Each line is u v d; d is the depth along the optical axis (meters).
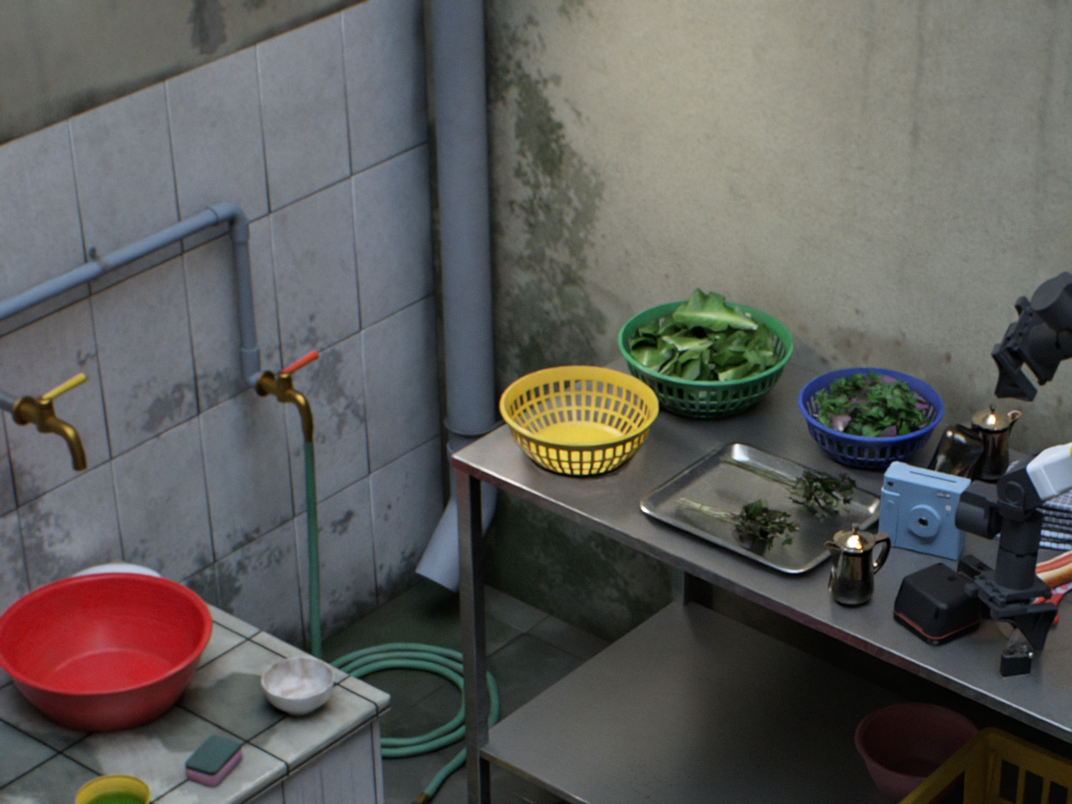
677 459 4.217
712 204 4.464
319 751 4.146
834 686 4.715
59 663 4.255
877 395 4.203
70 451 3.952
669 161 4.476
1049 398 4.235
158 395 4.465
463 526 4.258
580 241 4.686
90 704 4.046
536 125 4.617
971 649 3.832
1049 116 3.988
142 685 4.038
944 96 4.083
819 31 4.166
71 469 4.362
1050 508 4.031
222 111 4.340
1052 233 4.084
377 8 4.552
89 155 4.138
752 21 4.234
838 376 4.314
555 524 5.073
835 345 4.449
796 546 4.028
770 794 4.454
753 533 3.978
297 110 4.483
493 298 4.885
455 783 4.759
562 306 4.788
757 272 4.475
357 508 5.021
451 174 4.659
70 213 4.151
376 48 4.587
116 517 4.492
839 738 4.591
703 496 4.130
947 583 3.846
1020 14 3.934
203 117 4.310
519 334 4.887
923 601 3.826
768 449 4.257
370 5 4.535
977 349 4.275
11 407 3.987
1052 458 3.603
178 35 4.198
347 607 5.110
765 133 4.325
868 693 4.704
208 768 4.019
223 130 4.358
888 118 4.165
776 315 4.495
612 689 4.672
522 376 4.935
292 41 4.412
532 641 5.128
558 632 5.160
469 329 4.836
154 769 4.059
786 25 4.198
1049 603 3.761
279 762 4.089
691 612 4.880
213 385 4.567
